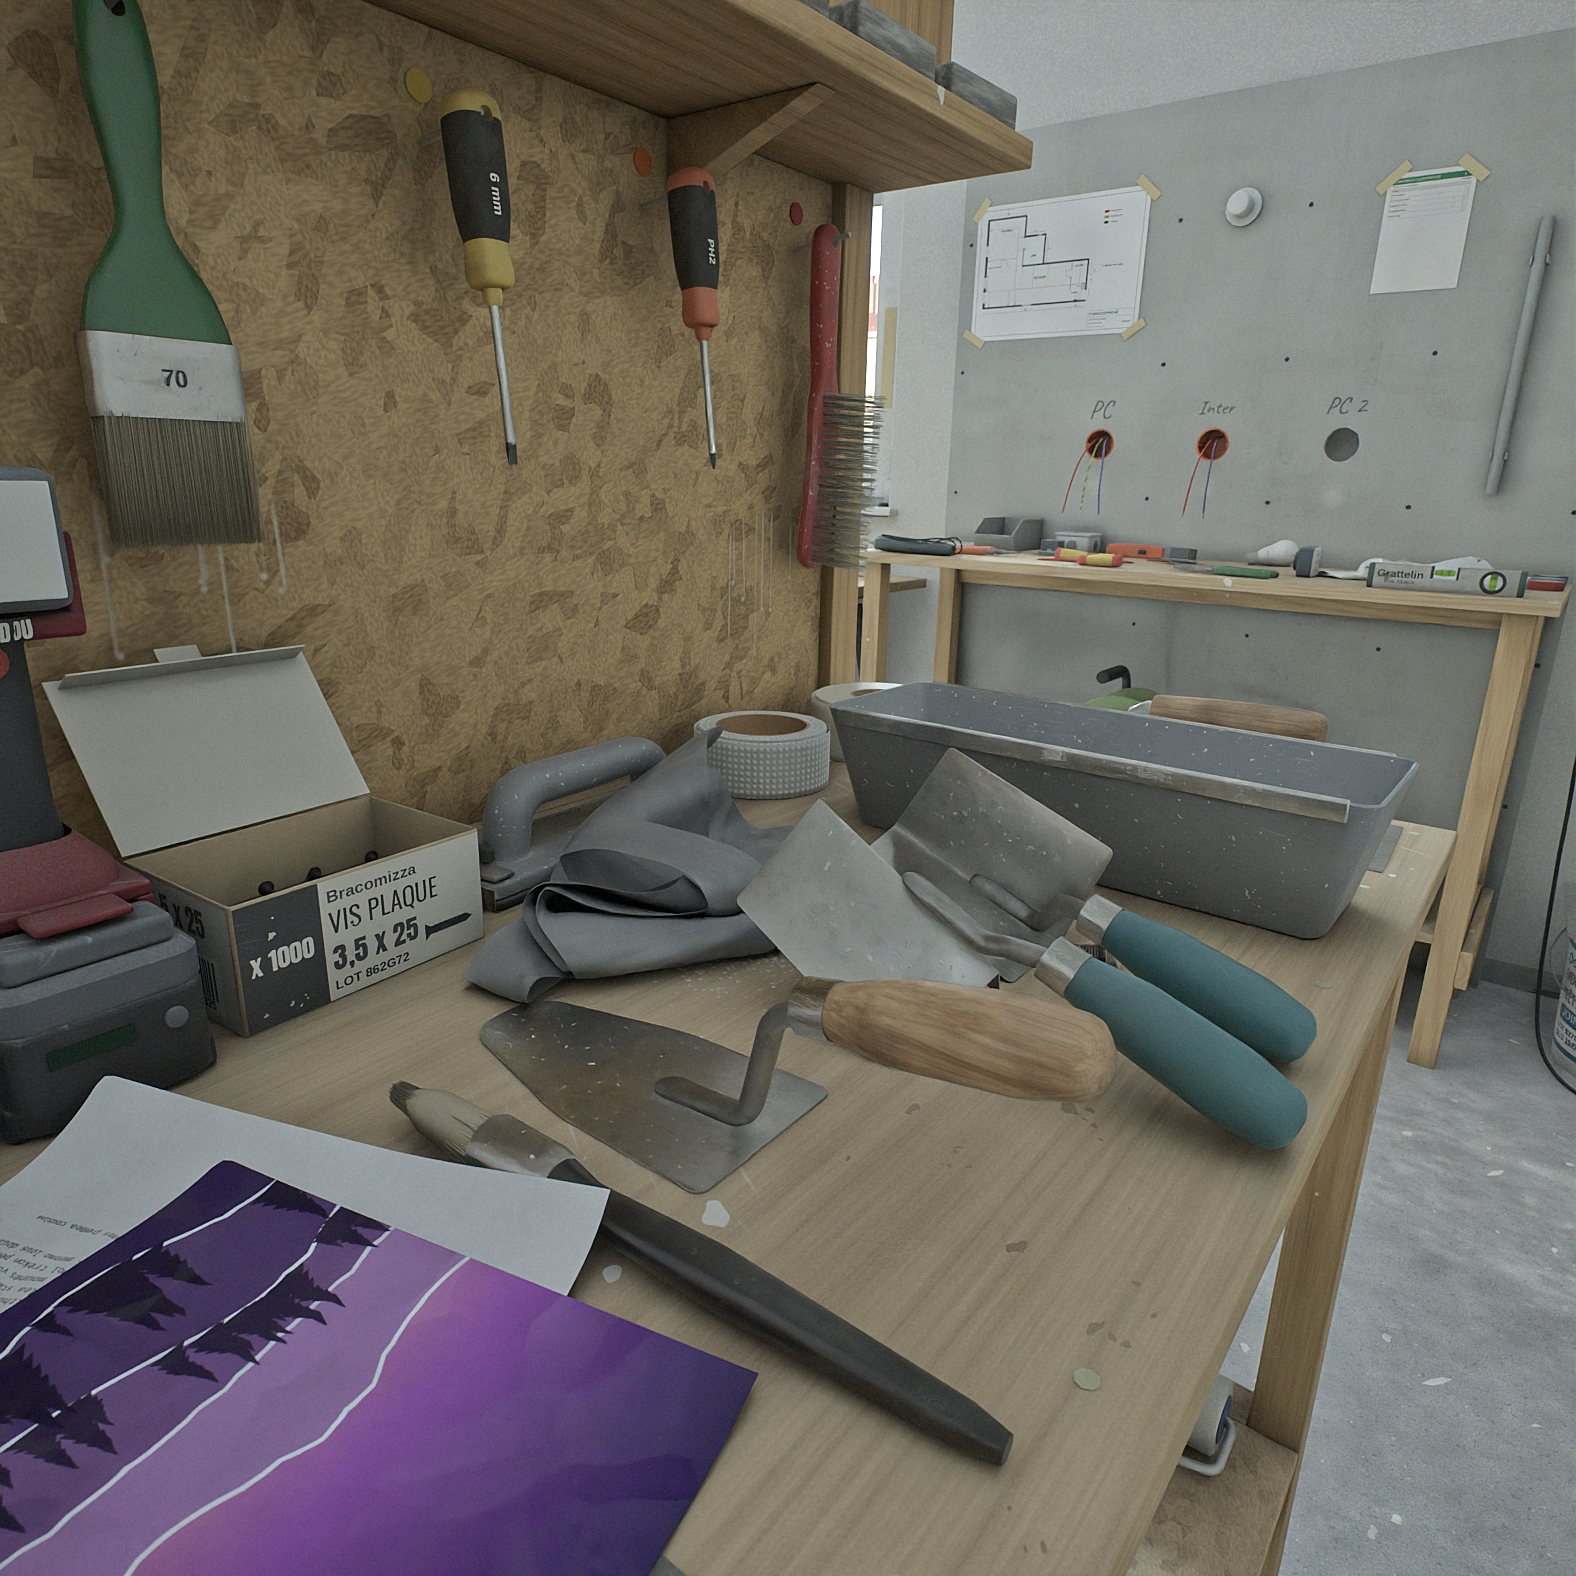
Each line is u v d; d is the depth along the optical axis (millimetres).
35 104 483
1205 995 467
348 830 599
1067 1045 307
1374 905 648
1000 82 2485
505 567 738
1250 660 2363
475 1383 293
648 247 786
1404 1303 1374
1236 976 465
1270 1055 456
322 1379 293
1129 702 2265
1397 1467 1144
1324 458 2188
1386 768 644
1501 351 1972
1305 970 559
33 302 496
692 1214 365
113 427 482
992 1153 402
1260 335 2210
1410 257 2024
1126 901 645
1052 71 2409
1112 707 2291
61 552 406
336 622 647
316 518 624
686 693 915
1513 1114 1795
